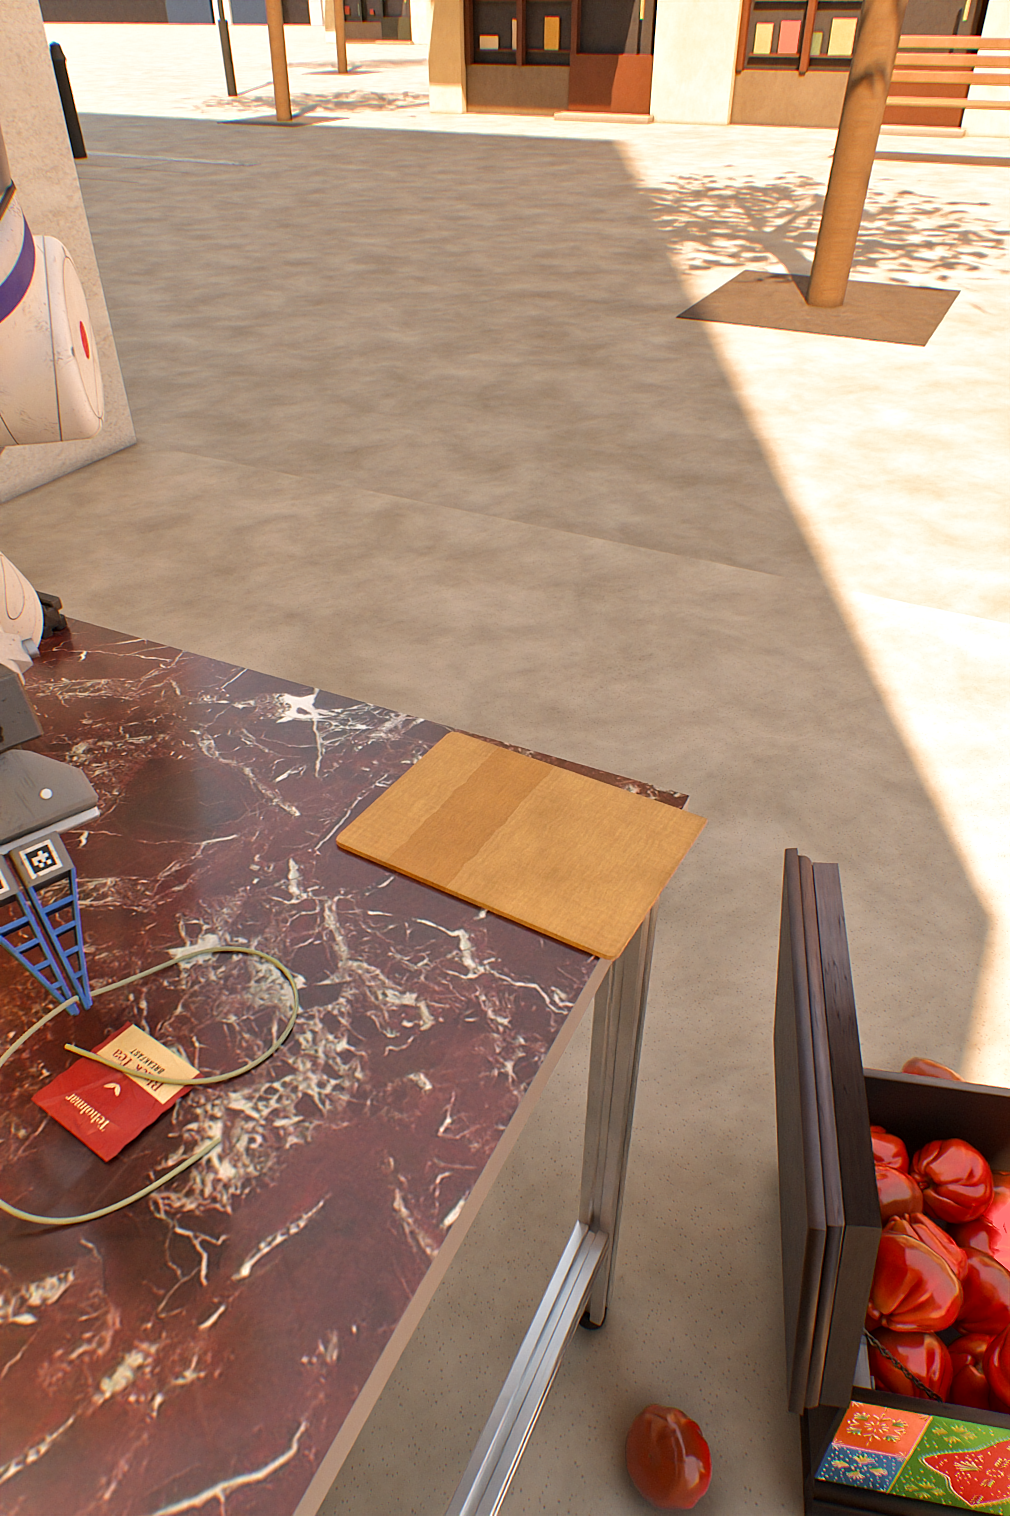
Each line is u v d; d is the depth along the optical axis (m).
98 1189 0.495
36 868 0.534
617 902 0.643
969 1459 0.910
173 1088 0.537
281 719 0.814
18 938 0.627
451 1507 0.842
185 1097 0.536
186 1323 0.445
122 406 3.360
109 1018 0.578
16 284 0.732
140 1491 0.395
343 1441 0.420
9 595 0.668
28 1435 0.411
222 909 0.646
